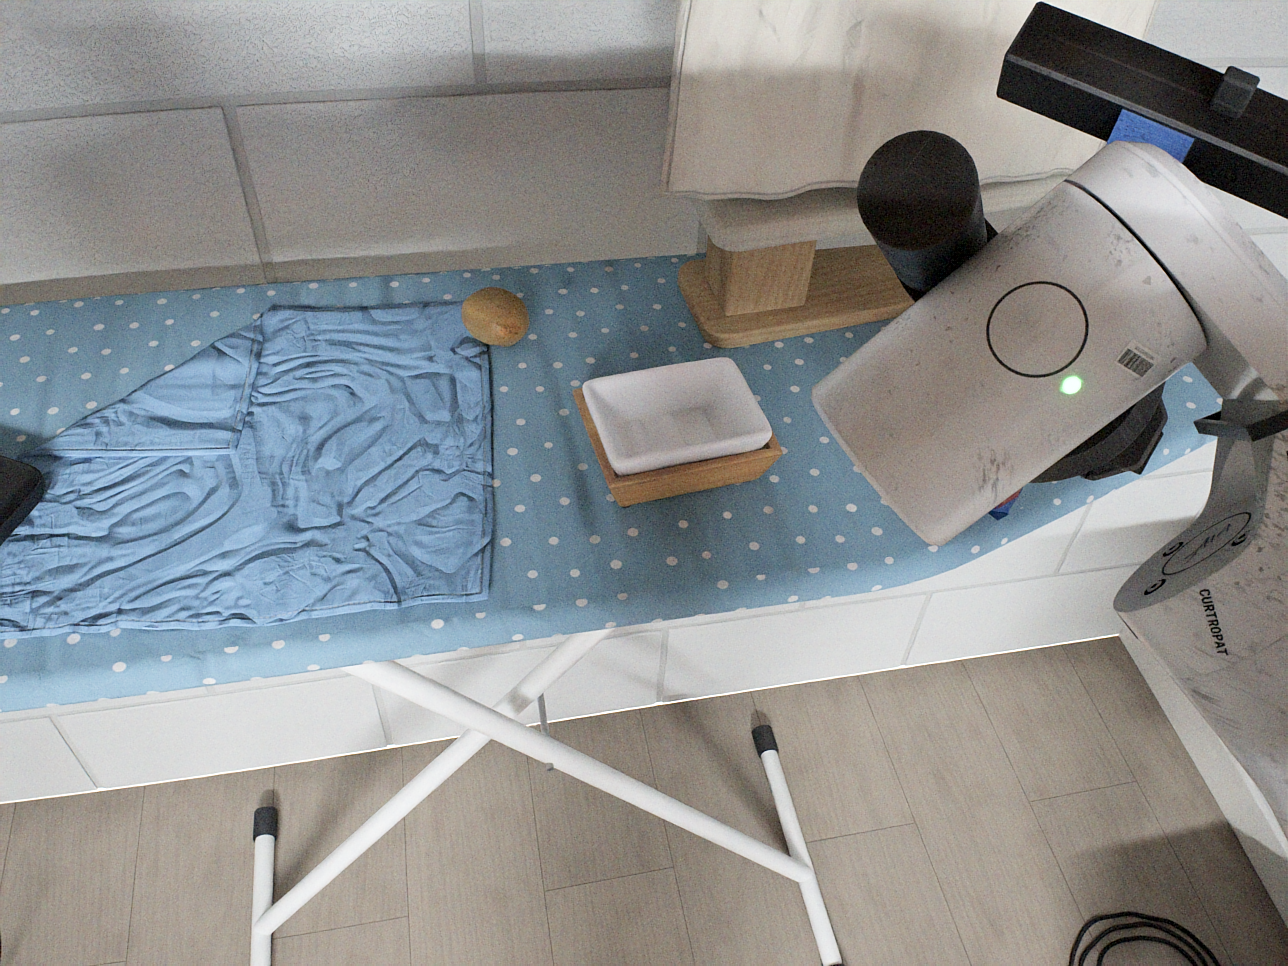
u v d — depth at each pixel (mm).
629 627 1477
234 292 853
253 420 750
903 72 721
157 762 1470
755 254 808
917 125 753
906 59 714
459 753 1135
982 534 717
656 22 872
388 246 968
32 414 743
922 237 301
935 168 300
